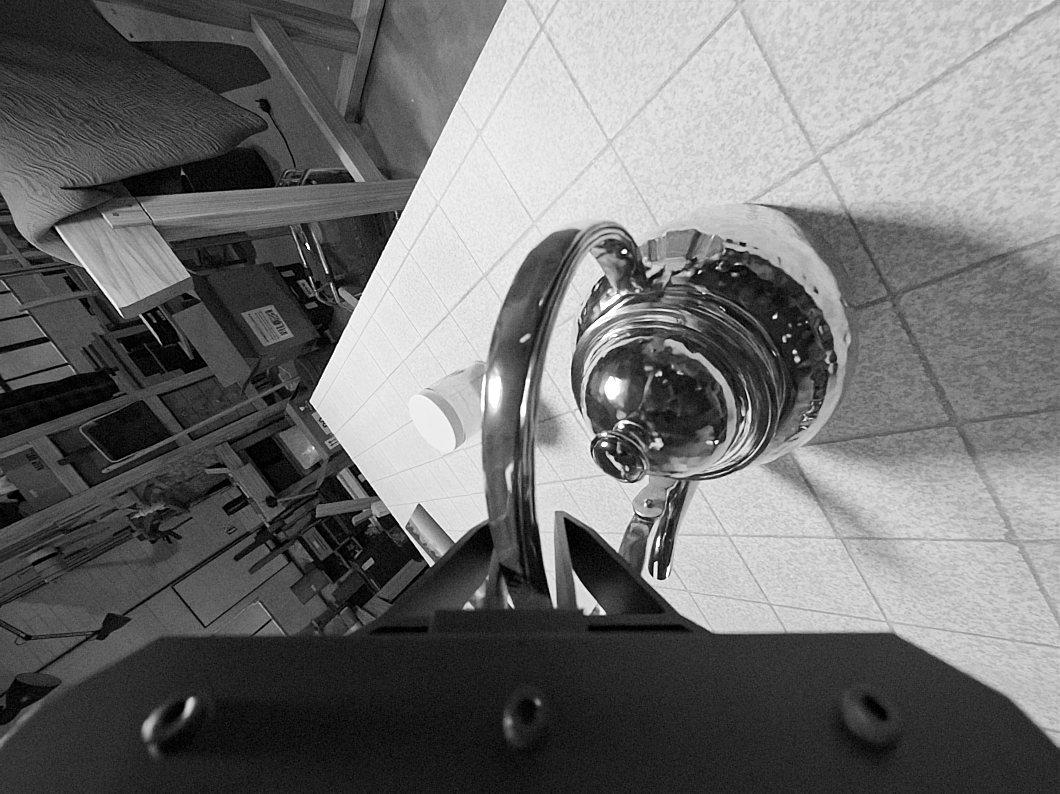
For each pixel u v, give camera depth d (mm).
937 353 182
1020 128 138
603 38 203
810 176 179
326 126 961
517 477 70
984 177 149
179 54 829
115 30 699
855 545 253
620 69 205
